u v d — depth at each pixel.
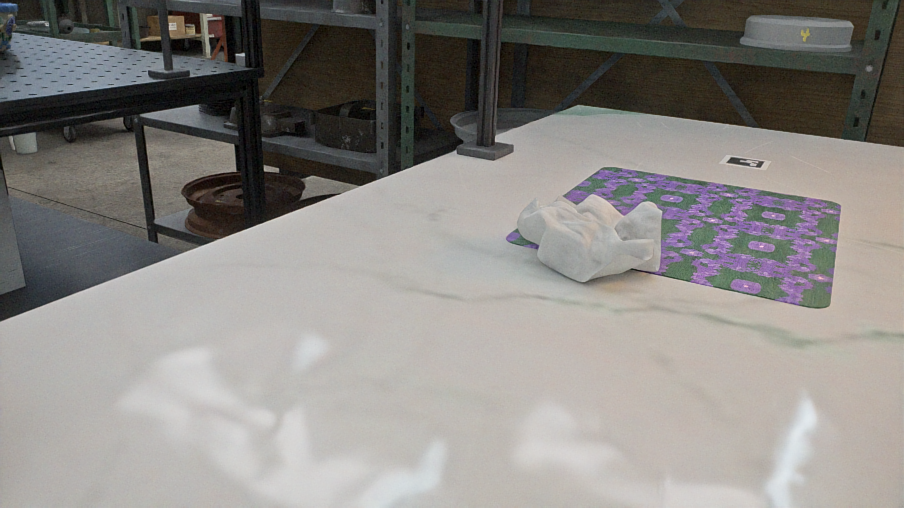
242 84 1.659
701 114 1.888
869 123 1.649
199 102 1.568
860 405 0.452
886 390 0.469
